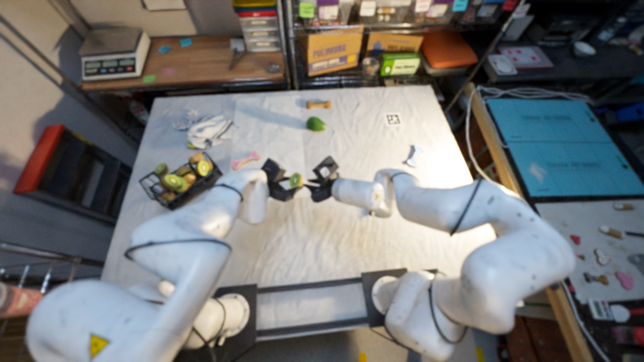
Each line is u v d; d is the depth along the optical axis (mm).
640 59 1571
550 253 328
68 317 267
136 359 254
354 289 868
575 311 866
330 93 1324
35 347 272
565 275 334
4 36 1081
